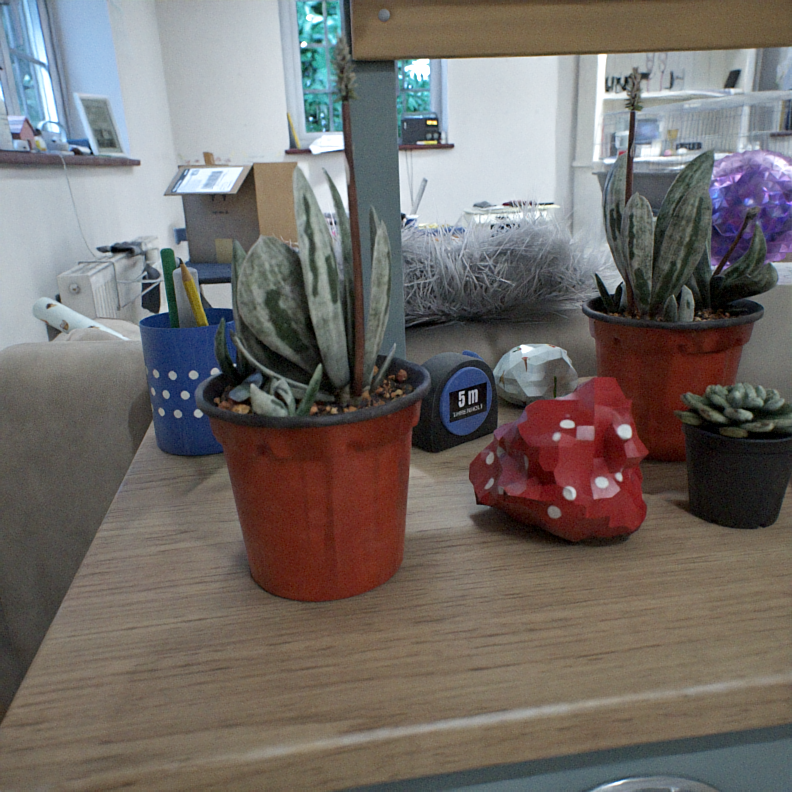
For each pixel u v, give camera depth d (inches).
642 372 19.92
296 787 11.29
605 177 152.82
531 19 23.33
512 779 12.93
